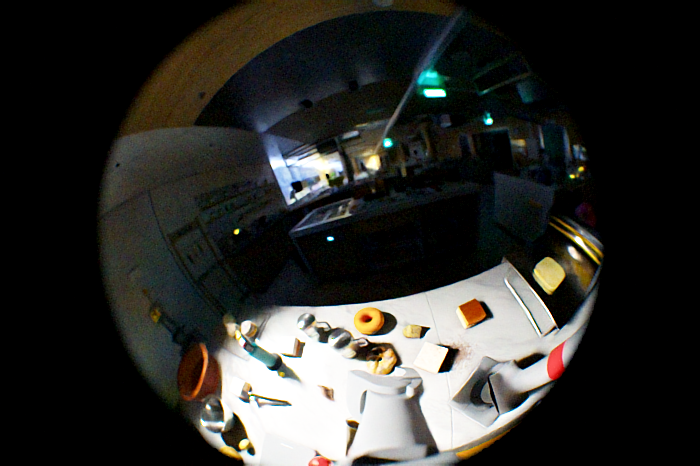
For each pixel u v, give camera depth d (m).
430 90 1.270
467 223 1.424
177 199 1.126
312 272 1.931
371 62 0.752
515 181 0.972
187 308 0.969
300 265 2.392
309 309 0.575
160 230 0.803
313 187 6.625
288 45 0.342
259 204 3.156
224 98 0.539
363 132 3.897
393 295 1.471
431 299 0.430
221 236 1.983
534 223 0.760
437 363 0.211
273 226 2.793
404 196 1.514
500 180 1.278
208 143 1.057
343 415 0.158
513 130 2.021
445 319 0.338
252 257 2.098
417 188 1.666
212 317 1.334
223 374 0.240
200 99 0.351
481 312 0.263
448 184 1.448
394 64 0.786
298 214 3.912
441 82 1.072
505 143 4.047
